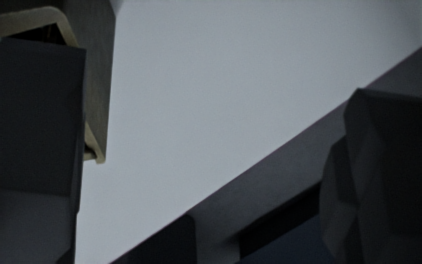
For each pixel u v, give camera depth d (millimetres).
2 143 59
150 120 239
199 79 223
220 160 254
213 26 205
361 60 211
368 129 67
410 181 62
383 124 66
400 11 194
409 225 60
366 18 198
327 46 208
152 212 283
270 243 1783
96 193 275
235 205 1869
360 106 69
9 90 63
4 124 60
